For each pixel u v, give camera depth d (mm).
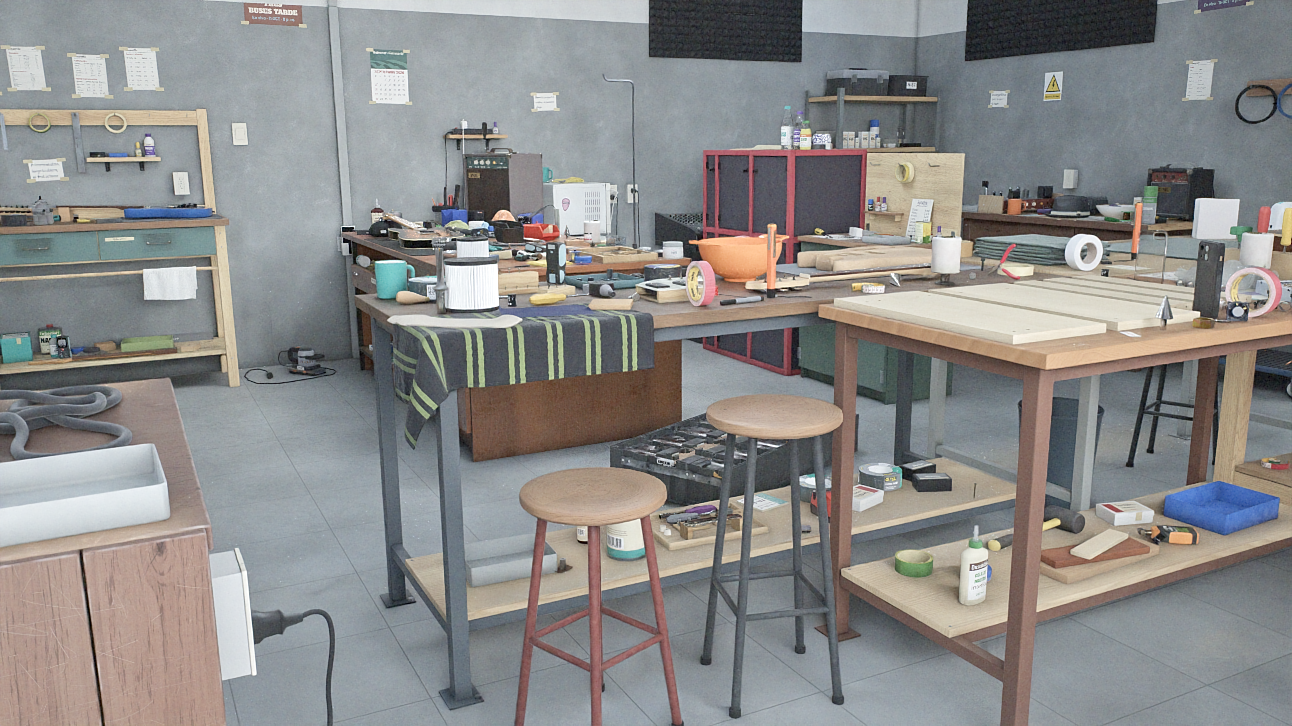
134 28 5316
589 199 6111
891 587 2465
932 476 3156
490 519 3465
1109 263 3234
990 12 6979
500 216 5613
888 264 3071
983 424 4583
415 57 5997
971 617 2306
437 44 6041
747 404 2305
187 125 5510
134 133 5402
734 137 7084
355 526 3411
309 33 5708
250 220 5742
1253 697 2320
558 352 2239
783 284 2697
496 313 2386
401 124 6029
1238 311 2210
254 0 5550
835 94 7157
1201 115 5733
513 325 2185
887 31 7517
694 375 5603
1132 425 4547
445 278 2417
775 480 3704
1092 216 5828
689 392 5219
